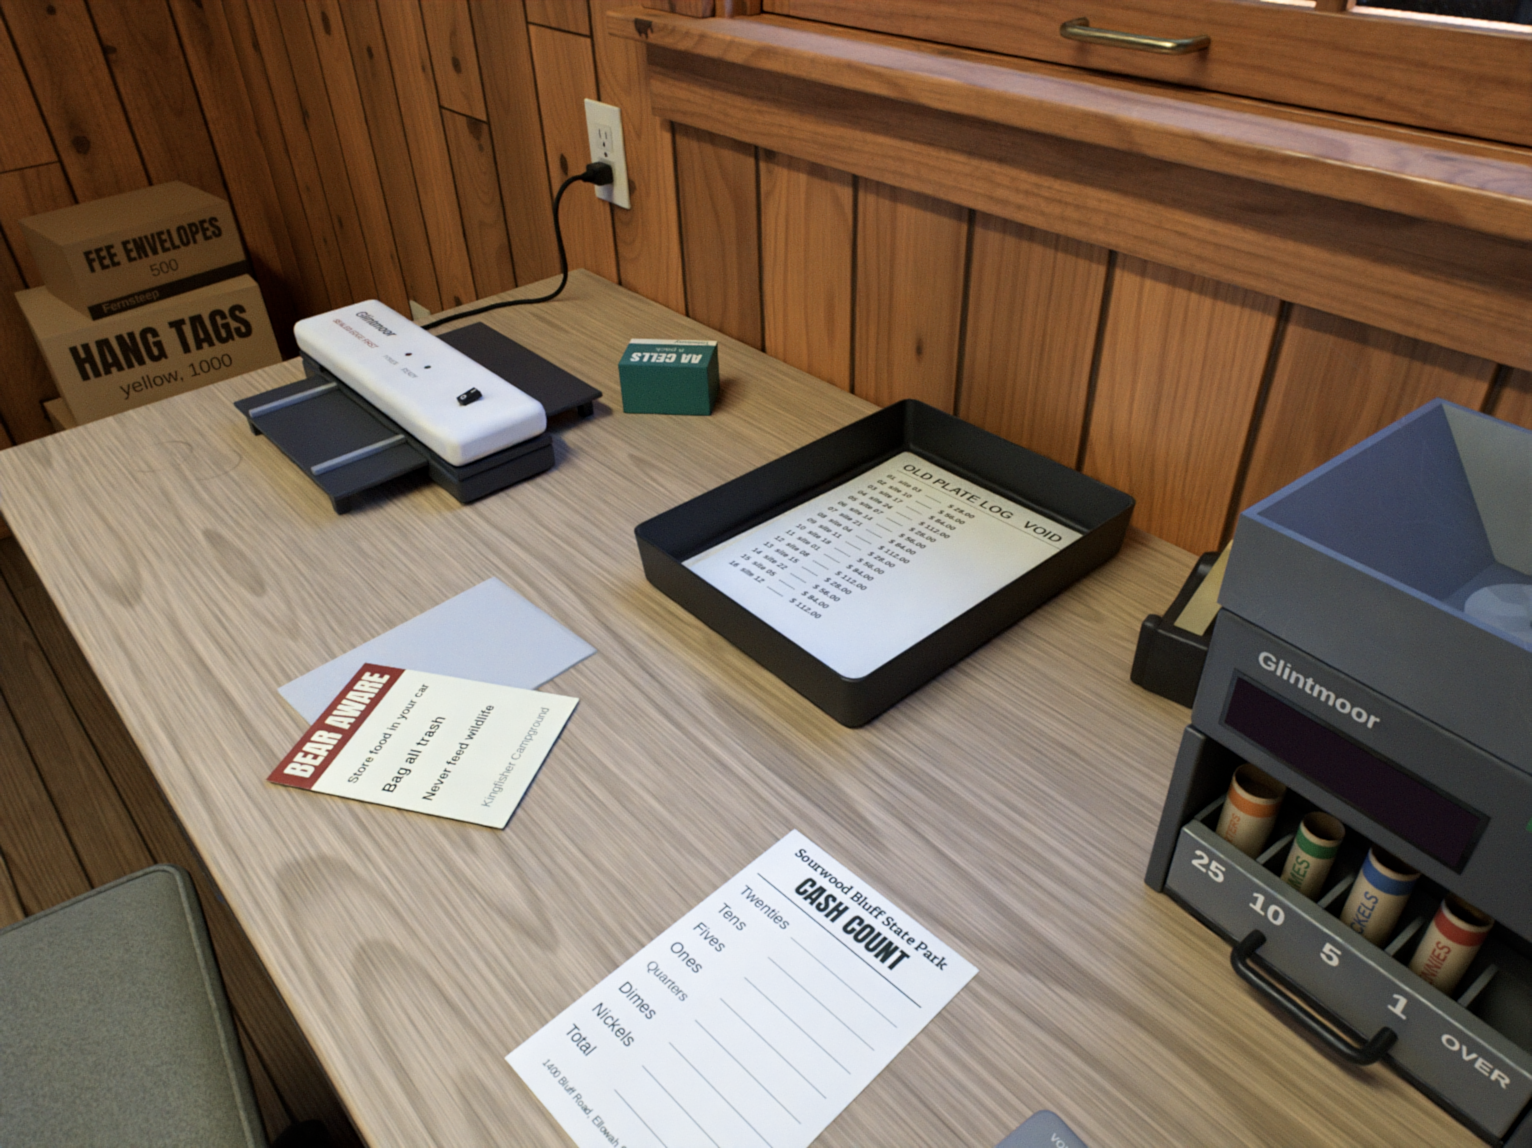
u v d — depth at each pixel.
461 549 0.935
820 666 0.730
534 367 1.146
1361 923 0.540
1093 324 0.889
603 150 1.307
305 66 1.896
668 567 0.839
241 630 0.855
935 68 0.869
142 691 0.801
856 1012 0.578
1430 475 0.541
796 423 1.095
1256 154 0.685
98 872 1.605
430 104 1.603
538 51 1.334
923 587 0.861
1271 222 0.730
